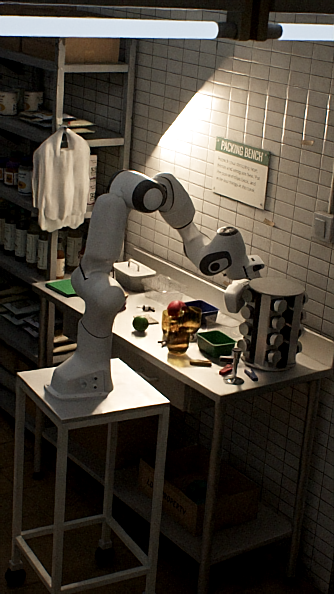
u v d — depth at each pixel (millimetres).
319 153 3415
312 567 3730
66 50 4036
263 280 3444
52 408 3119
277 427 3781
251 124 3668
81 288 3158
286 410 3727
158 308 3901
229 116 3759
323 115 3376
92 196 4339
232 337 3667
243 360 3443
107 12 4299
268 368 3390
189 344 3571
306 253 3530
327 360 3473
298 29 1829
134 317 3769
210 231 3942
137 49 4163
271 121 3582
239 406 3945
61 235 4540
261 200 3672
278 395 3751
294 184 3532
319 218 3394
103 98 4412
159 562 3807
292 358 3440
